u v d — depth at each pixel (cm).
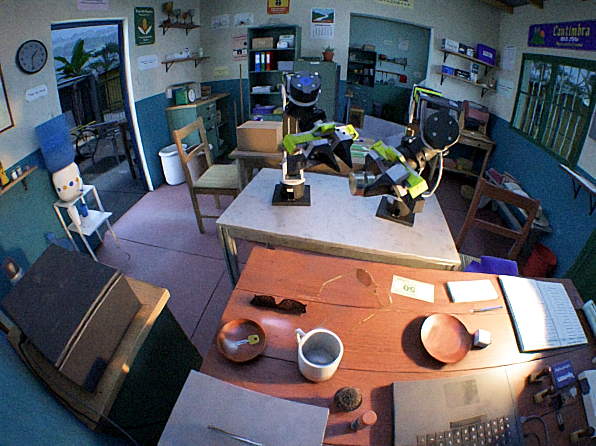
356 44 477.5
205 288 153.8
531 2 94.4
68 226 139.5
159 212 222.7
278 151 149.4
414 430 33.2
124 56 160.8
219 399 33.1
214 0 224.6
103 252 172.5
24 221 95.7
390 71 503.5
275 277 67.3
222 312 140.2
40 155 102.2
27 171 84.6
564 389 29.9
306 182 106.2
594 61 62.9
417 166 43.9
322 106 254.0
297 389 43.1
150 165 244.9
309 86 43.8
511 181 199.2
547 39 105.7
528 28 126.1
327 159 48.2
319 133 48.2
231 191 171.8
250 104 294.6
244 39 262.5
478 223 109.6
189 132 163.2
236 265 96.9
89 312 37.5
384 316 57.5
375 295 62.9
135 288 61.3
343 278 67.6
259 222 82.5
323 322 56.3
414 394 39.5
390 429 35.3
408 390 40.4
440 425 32.9
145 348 53.0
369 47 458.4
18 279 39.1
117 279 47.1
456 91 256.7
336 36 247.5
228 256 92.1
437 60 238.4
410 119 63.8
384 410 38.8
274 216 85.4
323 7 224.2
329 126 48.3
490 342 48.1
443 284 65.3
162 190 258.6
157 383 56.4
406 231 80.8
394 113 567.6
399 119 569.8
